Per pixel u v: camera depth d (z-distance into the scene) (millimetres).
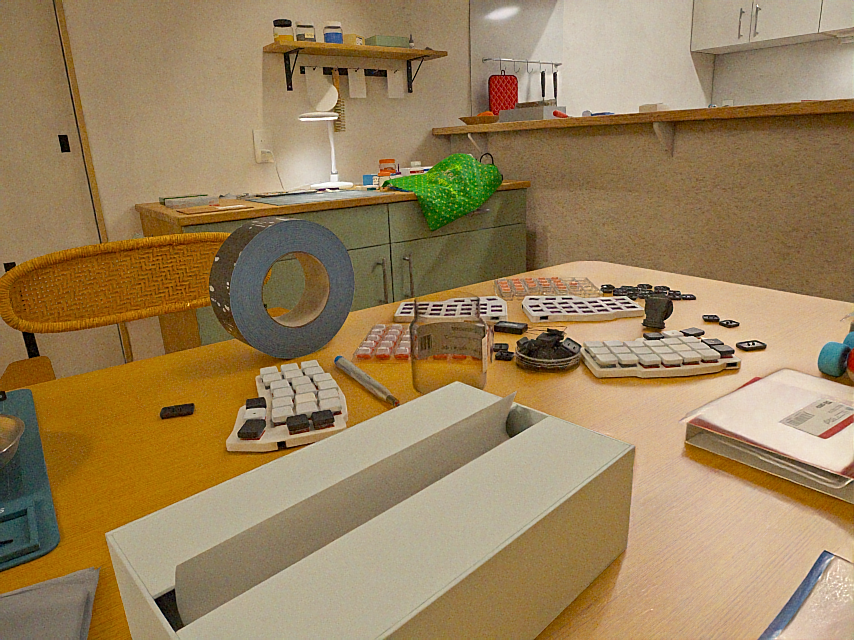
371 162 2439
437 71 2539
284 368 534
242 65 2045
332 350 622
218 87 2013
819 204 1496
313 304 628
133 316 1061
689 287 813
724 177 1682
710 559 293
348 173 2386
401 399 495
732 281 1727
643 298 764
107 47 1790
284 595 199
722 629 250
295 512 233
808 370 516
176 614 219
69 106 1780
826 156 1460
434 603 195
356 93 2294
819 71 3340
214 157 2055
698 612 260
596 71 3151
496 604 223
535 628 249
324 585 203
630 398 478
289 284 1702
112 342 2001
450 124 2642
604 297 748
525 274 934
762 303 724
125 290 1055
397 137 2489
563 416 452
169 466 403
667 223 1861
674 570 286
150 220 1813
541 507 241
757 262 1656
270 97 2128
